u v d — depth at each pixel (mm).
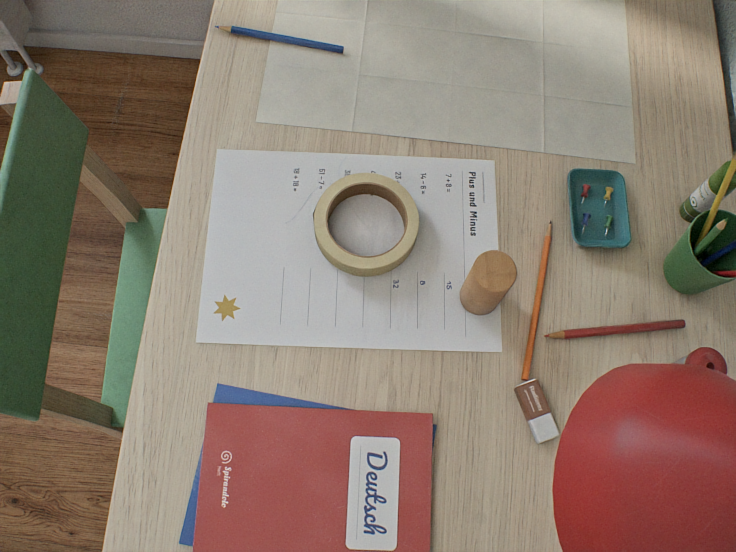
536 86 782
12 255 688
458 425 653
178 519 613
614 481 295
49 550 1229
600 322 693
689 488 277
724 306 706
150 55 1590
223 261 695
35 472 1274
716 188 664
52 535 1238
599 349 684
